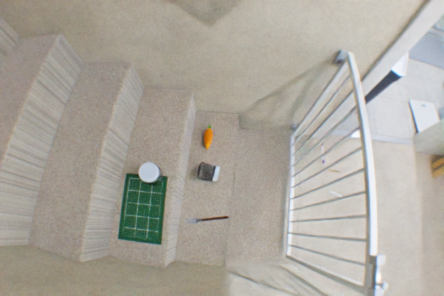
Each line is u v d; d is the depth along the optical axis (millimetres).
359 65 696
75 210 636
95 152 703
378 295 363
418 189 1208
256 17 588
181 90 1002
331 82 745
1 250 449
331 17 538
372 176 481
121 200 836
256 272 864
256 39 672
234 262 1074
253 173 1260
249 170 1266
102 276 516
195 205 1017
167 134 929
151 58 808
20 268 386
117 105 773
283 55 725
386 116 1390
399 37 526
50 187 660
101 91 784
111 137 756
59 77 701
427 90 1485
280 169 1267
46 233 607
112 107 760
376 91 1072
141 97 991
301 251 1112
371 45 598
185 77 914
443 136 1050
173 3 563
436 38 1721
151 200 835
